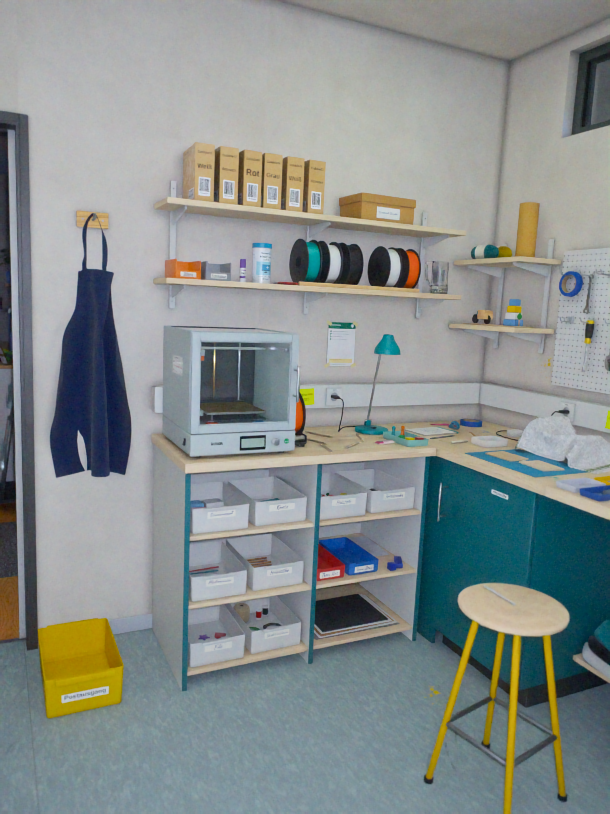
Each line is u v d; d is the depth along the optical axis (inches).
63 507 106.59
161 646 109.66
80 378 103.96
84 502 107.93
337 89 115.85
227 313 113.49
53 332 101.82
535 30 115.67
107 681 92.71
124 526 111.46
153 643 111.22
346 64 115.85
